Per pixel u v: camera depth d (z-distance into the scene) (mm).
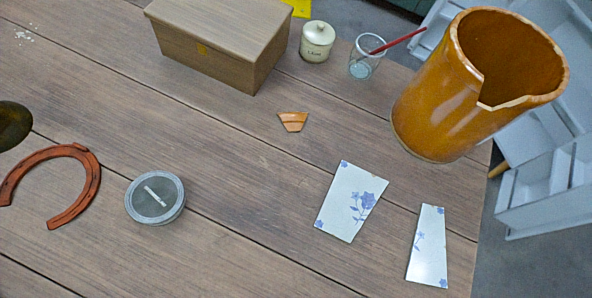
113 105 521
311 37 583
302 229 476
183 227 451
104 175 467
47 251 411
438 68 439
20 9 580
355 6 1930
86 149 466
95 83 534
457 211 532
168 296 410
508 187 1237
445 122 466
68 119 498
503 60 504
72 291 399
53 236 420
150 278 416
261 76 559
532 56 464
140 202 428
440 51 438
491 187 1486
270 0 543
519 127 1461
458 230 516
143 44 587
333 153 545
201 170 494
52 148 467
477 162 588
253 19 516
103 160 477
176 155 498
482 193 556
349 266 463
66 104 509
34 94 508
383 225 500
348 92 612
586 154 1018
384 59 668
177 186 446
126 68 558
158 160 490
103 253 420
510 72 502
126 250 426
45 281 396
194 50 527
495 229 1389
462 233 515
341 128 571
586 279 1349
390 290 456
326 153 543
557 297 1293
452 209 532
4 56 530
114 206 449
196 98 552
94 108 513
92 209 443
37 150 460
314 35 584
